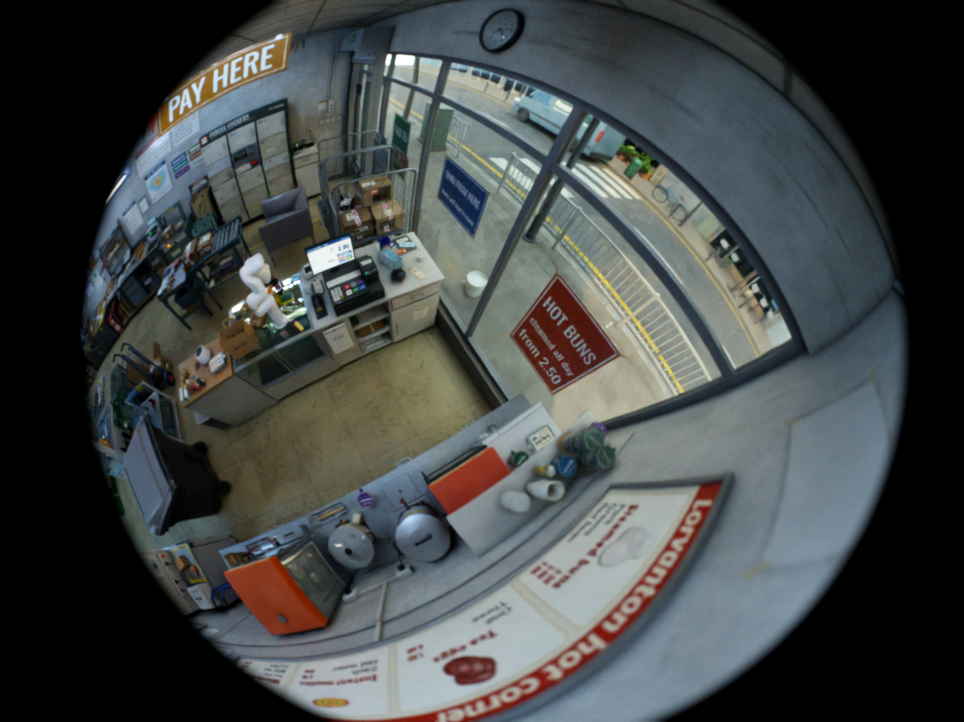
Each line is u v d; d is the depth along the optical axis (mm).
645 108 493
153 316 1366
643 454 882
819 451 178
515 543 809
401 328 2414
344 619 507
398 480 1367
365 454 2103
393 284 1940
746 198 413
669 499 507
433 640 351
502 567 682
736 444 479
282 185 2555
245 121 1180
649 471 737
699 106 348
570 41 453
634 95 485
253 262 1029
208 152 1041
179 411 1323
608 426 1448
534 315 1629
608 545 500
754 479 321
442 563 892
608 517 627
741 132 296
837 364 231
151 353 1146
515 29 504
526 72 691
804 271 332
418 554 879
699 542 290
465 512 900
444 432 2433
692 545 297
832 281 241
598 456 945
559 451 1132
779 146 212
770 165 281
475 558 825
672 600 217
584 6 260
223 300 2085
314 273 1491
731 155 375
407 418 2382
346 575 935
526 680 158
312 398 2140
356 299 1679
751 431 459
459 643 324
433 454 1524
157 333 1372
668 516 449
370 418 2265
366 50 1236
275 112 1444
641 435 1058
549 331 1579
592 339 1323
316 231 2963
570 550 576
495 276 1740
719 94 261
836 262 206
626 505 625
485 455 1145
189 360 1051
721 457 494
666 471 660
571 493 977
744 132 288
